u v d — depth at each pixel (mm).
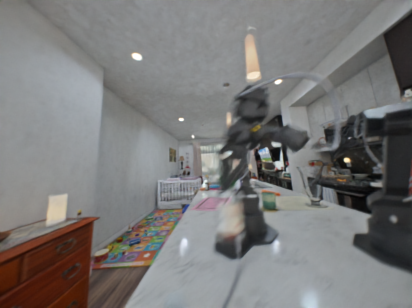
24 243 748
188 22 1377
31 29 1159
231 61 1925
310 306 261
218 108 3467
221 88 2581
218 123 4683
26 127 1091
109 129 2386
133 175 3011
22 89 1081
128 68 1949
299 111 2935
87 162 1599
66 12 1234
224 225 222
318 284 306
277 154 4274
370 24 1393
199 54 1775
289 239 491
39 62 1201
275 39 1621
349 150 2370
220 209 232
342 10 1346
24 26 1116
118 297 1260
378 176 1932
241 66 2034
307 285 305
